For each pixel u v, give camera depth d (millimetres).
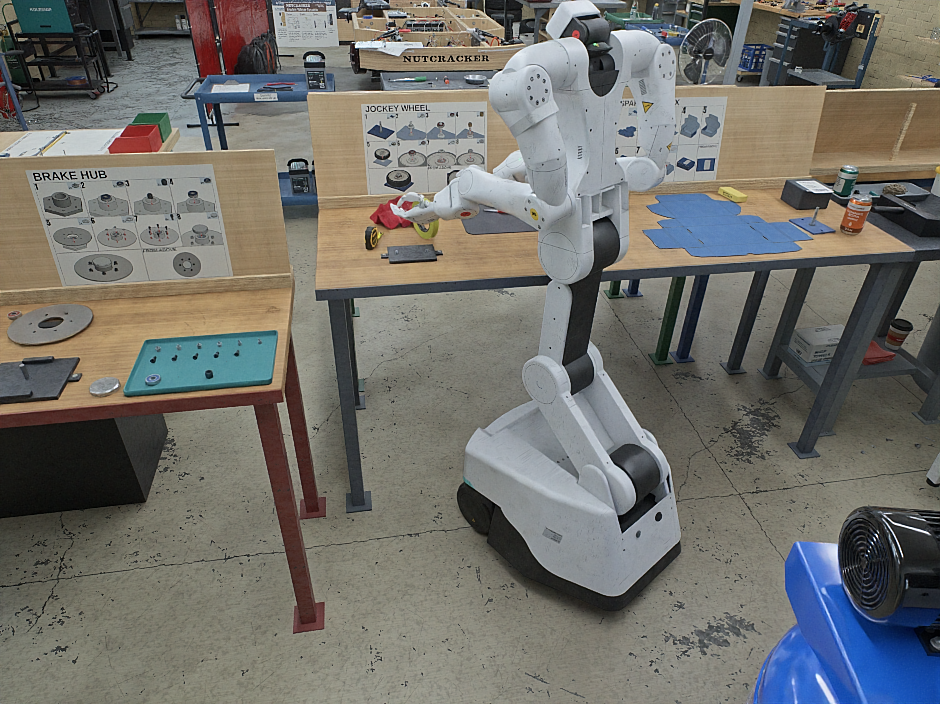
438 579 2044
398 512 2267
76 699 1713
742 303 3548
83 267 1640
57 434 2055
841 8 6581
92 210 1580
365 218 2146
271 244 1699
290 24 9521
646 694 1758
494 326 3294
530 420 2233
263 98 3831
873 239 2098
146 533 2167
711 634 1909
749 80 8395
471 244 1998
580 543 1857
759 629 1926
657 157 1646
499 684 1771
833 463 2521
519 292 3594
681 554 2145
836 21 6279
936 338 2827
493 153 2244
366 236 1921
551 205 1440
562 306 1746
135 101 6821
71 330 1528
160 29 9916
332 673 1786
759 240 2064
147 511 2246
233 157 1581
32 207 1554
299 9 9473
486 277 1821
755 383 2942
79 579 2015
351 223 2110
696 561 2124
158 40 9835
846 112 2566
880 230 2160
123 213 1596
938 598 843
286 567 2069
